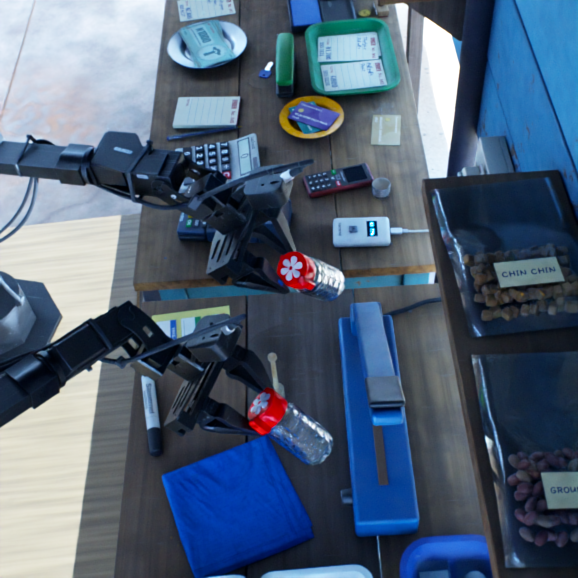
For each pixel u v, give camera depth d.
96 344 0.881
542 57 0.946
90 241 1.520
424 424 1.130
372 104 1.624
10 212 2.582
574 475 0.650
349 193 1.474
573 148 0.857
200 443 1.133
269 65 1.720
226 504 1.070
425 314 1.246
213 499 1.075
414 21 2.242
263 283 1.040
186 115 1.627
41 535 1.168
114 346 0.915
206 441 1.135
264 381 1.000
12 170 1.025
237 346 0.993
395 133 1.565
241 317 0.848
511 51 1.078
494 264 0.789
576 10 0.821
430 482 1.076
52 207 2.584
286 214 1.400
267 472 1.095
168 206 0.965
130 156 0.978
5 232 1.548
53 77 3.009
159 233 1.442
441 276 0.819
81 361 0.867
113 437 1.259
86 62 3.054
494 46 1.170
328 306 1.268
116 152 0.986
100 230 1.536
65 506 1.193
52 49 3.120
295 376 1.192
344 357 1.151
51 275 1.474
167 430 1.149
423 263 1.361
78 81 2.984
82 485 1.212
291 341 1.231
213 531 1.048
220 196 0.977
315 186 1.470
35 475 1.227
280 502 1.067
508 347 0.761
